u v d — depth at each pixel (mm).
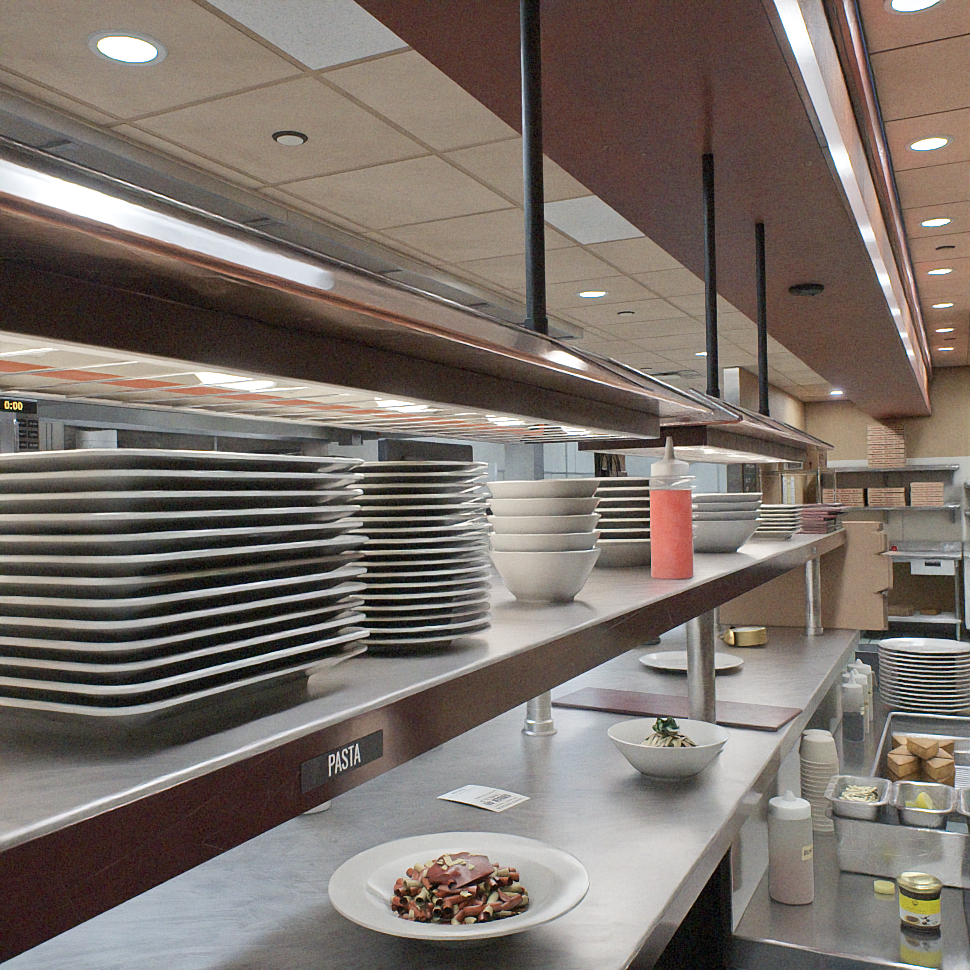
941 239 5136
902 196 4365
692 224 2842
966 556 9796
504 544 1132
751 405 8320
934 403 10630
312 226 3470
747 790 1499
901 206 4520
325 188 3163
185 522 519
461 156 2890
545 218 3556
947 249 5314
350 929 1036
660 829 1325
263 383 784
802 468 8814
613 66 1780
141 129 2638
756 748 1732
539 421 1148
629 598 1170
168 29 2078
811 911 1575
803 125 2086
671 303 5213
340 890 1016
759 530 2458
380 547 782
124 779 446
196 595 511
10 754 495
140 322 566
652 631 1157
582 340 6400
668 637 3075
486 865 1039
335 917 1067
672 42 1689
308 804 544
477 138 2746
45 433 4048
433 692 676
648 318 5637
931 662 2873
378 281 886
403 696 641
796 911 1576
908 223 4815
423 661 750
